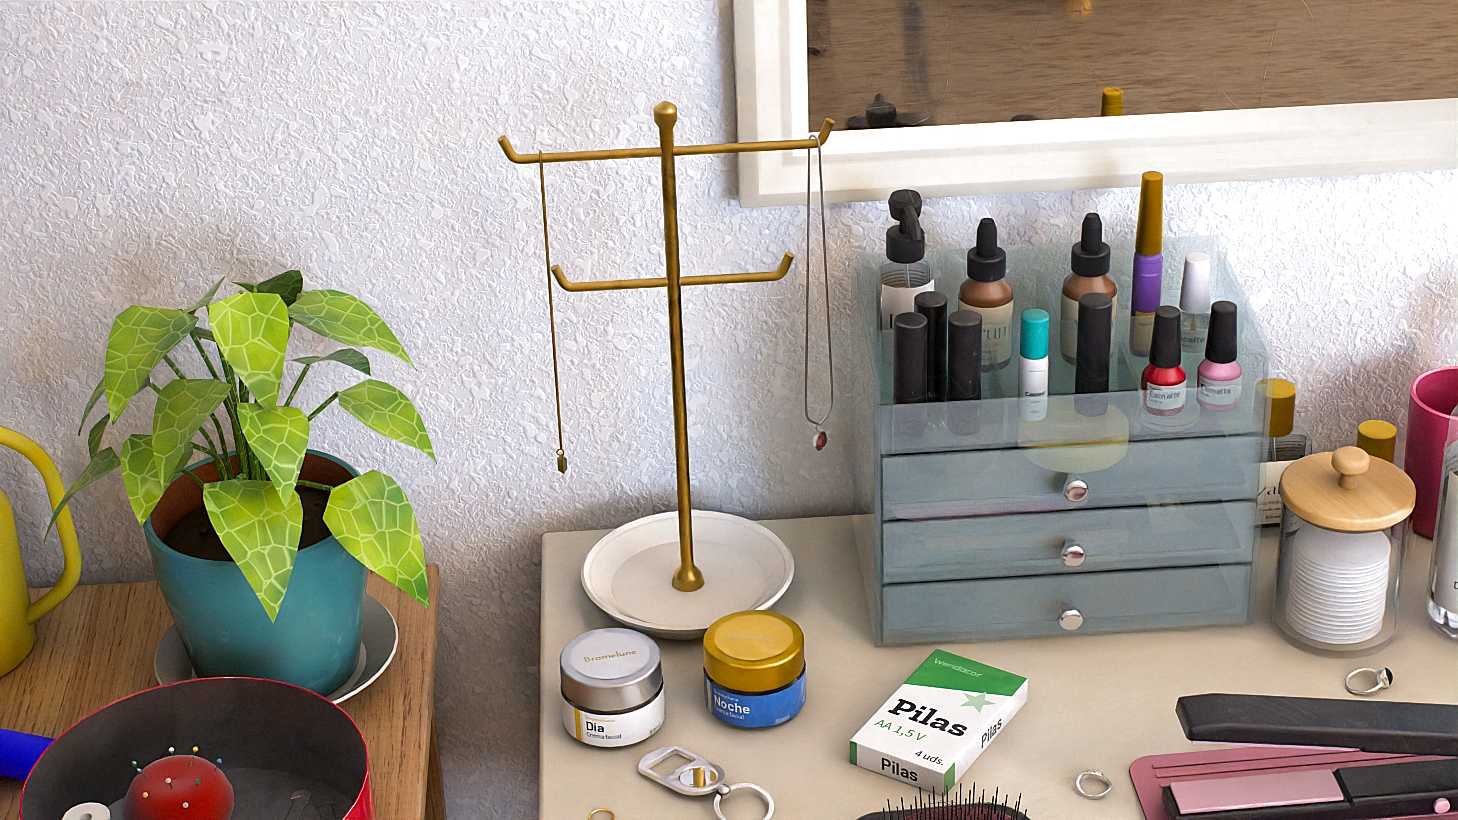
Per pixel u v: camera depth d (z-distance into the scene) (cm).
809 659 158.0
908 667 156.9
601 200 162.0
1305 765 147.1
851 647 158.9
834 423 171.1
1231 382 153.2
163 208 160.5
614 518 173.8
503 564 175.1
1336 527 151.4
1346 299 168.6
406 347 166.4
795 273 165.3
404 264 163.4
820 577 165.7
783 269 153.0
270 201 160.7
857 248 164.7
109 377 144.0
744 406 170.0
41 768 143.9
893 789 146.8
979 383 151.6
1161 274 157.9
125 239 161.4
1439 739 140.1
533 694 180.7
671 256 152.0
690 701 154.7
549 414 169.5
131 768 150.6
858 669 156.9
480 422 169.5
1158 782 146.2
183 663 161.7
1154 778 146.5
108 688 161.1
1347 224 165.8
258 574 144.1
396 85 157.3
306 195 160.6
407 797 150.8
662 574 165.0
